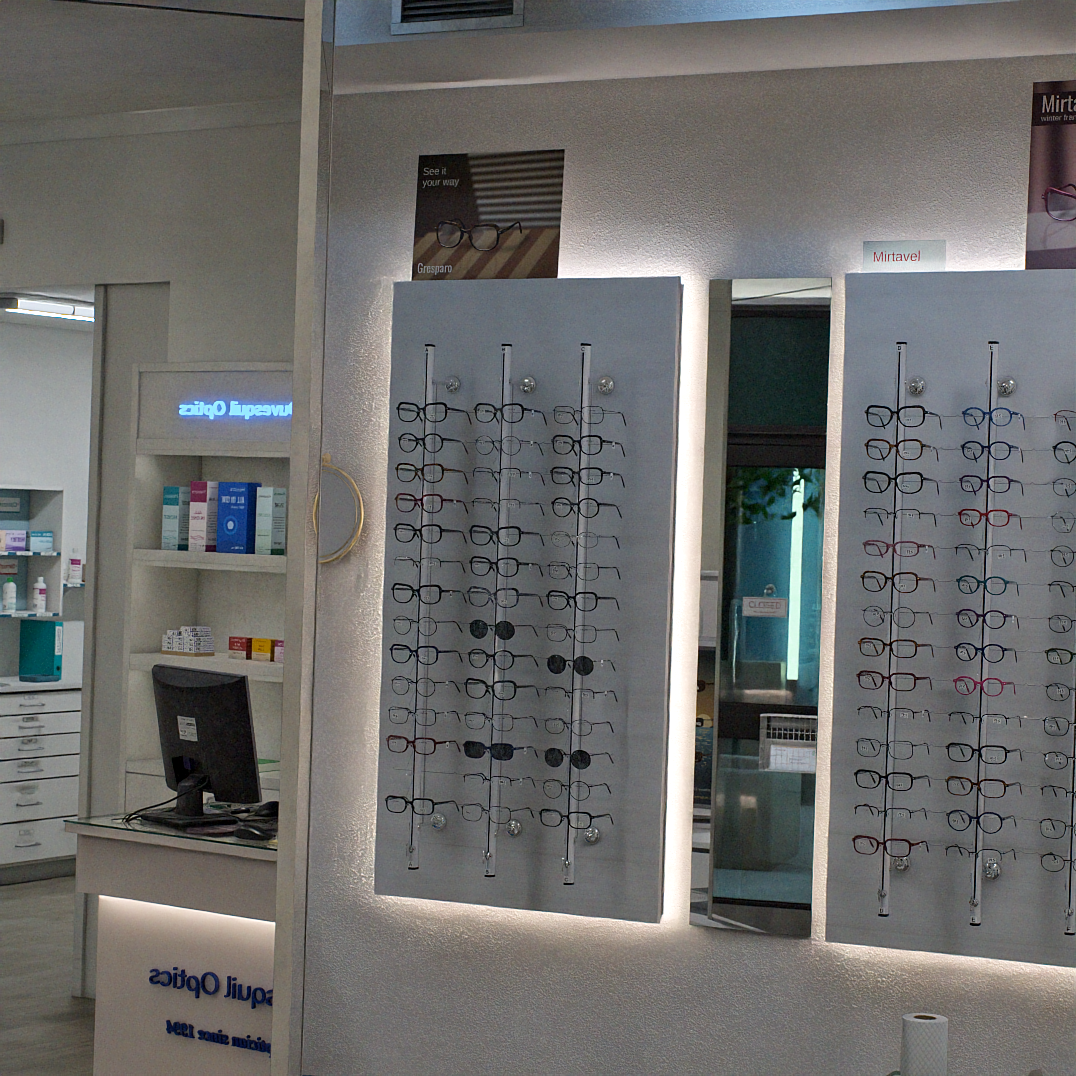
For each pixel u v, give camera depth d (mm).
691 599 6091
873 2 5308
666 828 6079
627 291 6078
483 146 6357
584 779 6111
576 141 6243
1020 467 5648
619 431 6083
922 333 5752
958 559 5708
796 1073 5957
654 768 6031
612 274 6195
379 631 6471
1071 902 5440
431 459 6309
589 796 6105
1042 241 5643
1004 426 5665
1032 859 5624
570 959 6220
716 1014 6048
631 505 6066
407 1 5828
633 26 5554
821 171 5959
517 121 6316
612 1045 6167
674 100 6128
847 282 5833
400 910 6433
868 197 5907
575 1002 6213
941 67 5833
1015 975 5728
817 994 5936
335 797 6522
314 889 6546
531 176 6220
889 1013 5858
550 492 6162
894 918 5763
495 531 6040
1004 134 5766
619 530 6079
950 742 5710
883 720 5781
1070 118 5635
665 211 6135
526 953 6274
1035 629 5628
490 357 6240
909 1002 5837
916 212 5855
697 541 6086
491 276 6249
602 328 6106
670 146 6131
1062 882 5593
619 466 6081
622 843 6065
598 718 6097
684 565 6100
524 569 6190
